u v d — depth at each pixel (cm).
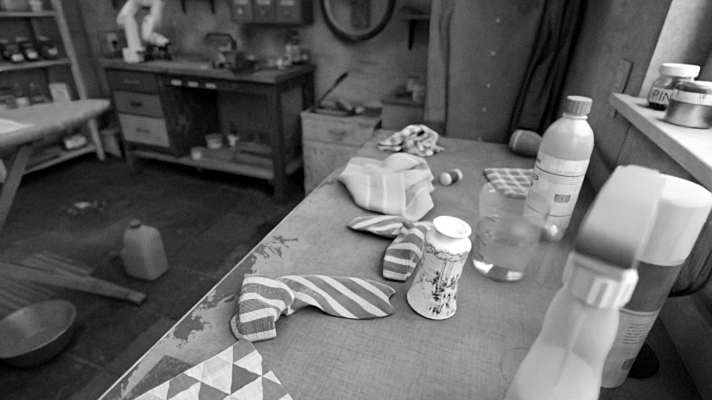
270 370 40.2
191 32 293.5
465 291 52.3
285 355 42.1
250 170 263.4
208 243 217.1
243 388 38.1
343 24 251.5
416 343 44.0
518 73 143.6
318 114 242.3
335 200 75.8
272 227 234.2
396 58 249.0
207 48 269.3
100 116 355.6
